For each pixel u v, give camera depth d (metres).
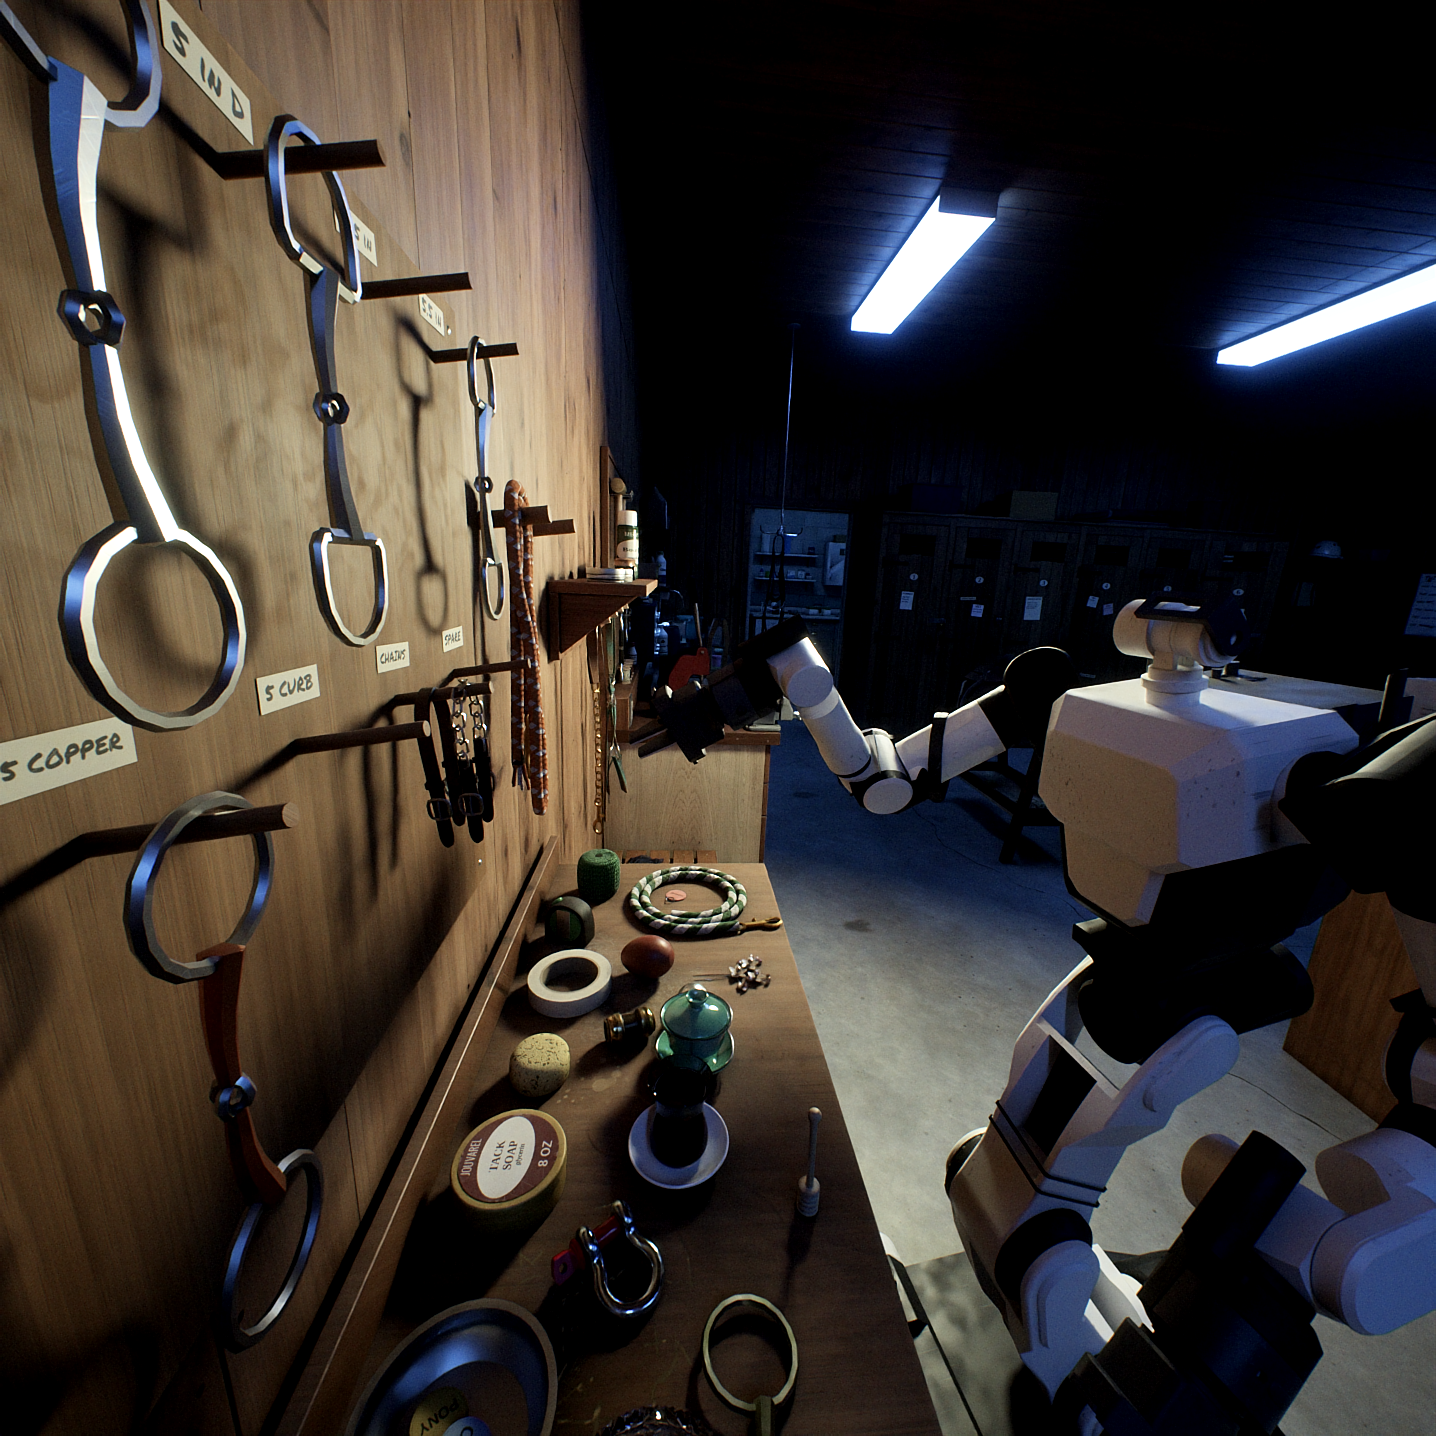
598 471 1.904
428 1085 0.627
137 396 0.250
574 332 1.412
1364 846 0.512
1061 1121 0.831
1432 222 2.450
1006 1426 0.957
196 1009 0.288
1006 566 5.247
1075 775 0.742
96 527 0.233
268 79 0.353
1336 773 0.556
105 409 0.189
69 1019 0.227
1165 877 0.662
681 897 1.093
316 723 0.381
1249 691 0.710
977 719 0.919
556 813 1.311
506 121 0.831
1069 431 5.604
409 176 0.539
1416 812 0.467
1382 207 2.377
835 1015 2.085
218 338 0.293
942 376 4.537
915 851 3.388
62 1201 0.226
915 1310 1.071
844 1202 0.574
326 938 0.398
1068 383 4.559
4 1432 0.207
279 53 0.363
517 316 0.910
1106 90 1.880
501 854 0.884
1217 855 0.603
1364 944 1.793
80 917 0.230
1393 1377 1.178
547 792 0.840
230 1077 0.250
